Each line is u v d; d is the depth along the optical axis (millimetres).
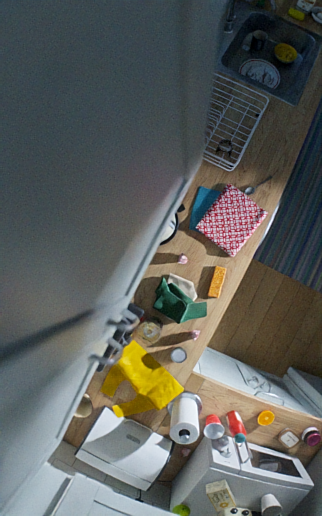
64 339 294
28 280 180
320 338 2073
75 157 169
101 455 977
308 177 2199
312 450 1128
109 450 989
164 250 1235
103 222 279
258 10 1377
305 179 2197
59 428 586
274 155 1281
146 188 374
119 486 994
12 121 103
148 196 406
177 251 1235
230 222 1230
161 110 275
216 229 1226
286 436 1105
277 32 1458
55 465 939
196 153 569
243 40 1535
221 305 1212
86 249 267
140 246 535
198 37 229
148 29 162
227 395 1168
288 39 1469
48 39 94
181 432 960
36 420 344
